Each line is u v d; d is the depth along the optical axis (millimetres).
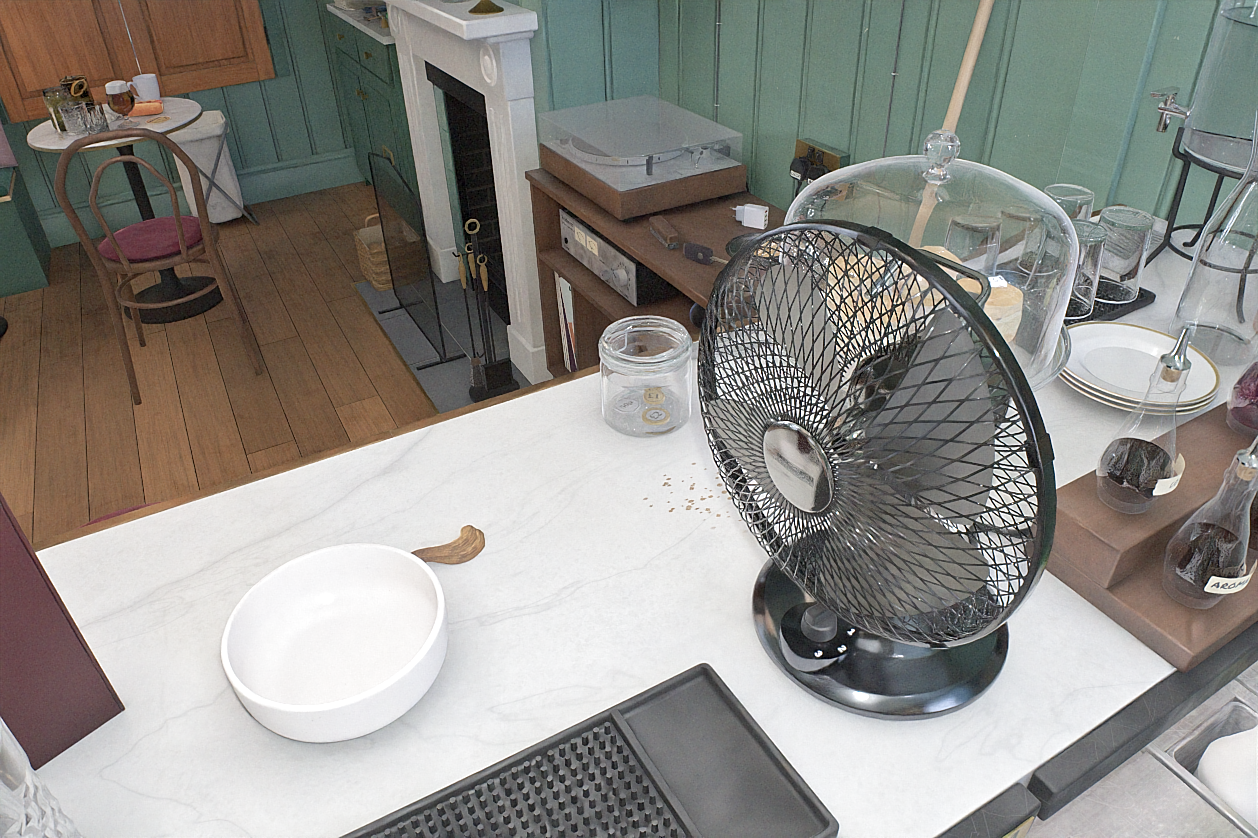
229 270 3709
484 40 2222
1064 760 559
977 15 1437
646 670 630
